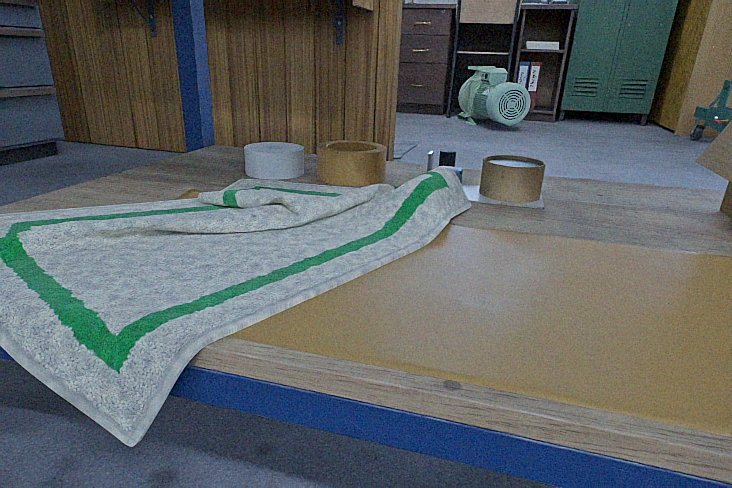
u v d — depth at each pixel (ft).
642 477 0.889
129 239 1.580
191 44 2.900
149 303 1.198
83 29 6.602
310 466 1.812
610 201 2.270
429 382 0.976
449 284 1.392
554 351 1.095
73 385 1.099
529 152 7.902
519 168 2.104
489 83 10.320
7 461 1.799
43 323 1.136
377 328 1.157
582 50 11.258
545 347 1.109
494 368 1.027
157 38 6.364
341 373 0.994
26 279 1.299
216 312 1.172
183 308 1.181
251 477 1.758
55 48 6.815
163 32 6.313
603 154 7.940
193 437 1.926
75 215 1.783
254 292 1.275
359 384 0.988
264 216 1.716
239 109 6.397
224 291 1.274
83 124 7.125
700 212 2.152
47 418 2.002
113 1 6.094
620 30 10.941
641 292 1.391
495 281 1.422
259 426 1.992
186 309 1.177
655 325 1.221
